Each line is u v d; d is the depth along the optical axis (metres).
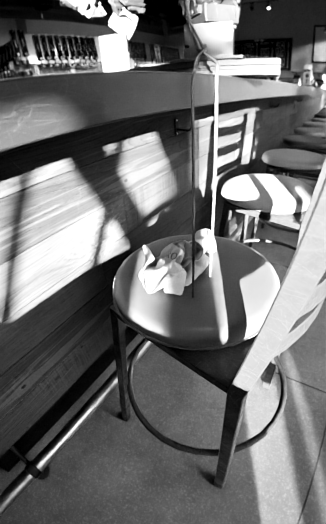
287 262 1.709
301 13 6.792
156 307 0.537
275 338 0.293
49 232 0.573
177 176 0.963
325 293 0.325
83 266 0.693
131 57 3.428
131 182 0.757
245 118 1.401
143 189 0.816
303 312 0.309
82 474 0.806
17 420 0.631
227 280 0.586
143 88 0.267
